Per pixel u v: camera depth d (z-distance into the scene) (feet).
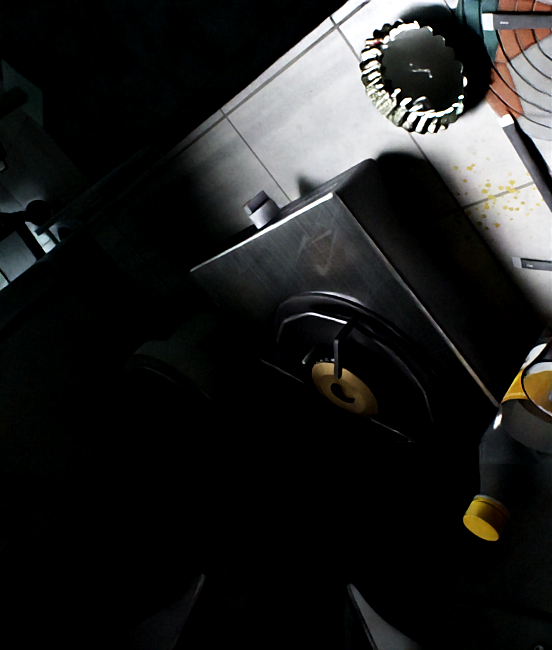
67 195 9.741
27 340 3.814
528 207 1.960
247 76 6.042
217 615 3.289
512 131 1.798
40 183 10.003
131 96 7.255
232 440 3.197
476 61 1.743
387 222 2.084
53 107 8.348
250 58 5.876
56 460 3.804
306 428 3.853
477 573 2.438
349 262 2.139
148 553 4.013
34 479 3.725
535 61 1.652
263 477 4.107
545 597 2.178
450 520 2.748
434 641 2.343
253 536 3.637
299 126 2.286
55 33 7.303
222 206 2.869
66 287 3.982
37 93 8.309
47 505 3.742
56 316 3.922
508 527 2.517
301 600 2.980
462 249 2.222
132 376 3.348
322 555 3.112
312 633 2.768
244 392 3.057
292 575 3.153
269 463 4.205
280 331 2.570
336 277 2.232
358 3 1.843
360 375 2.380
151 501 4.069
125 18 6.481
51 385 3.849
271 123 2.356
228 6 5.632
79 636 4.090
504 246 2.109
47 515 3.735
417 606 2.520
